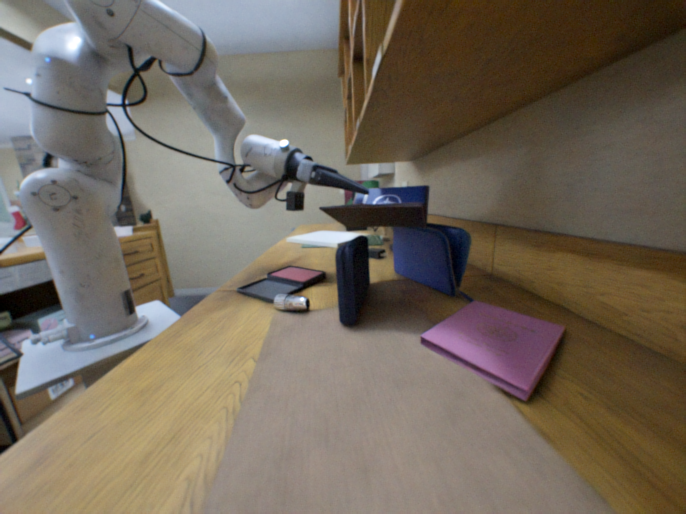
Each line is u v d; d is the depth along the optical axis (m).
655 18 0.192
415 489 0.129
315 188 2.653
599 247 0.271
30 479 0.149
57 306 1.331
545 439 0.155
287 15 1.919
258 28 2.043
